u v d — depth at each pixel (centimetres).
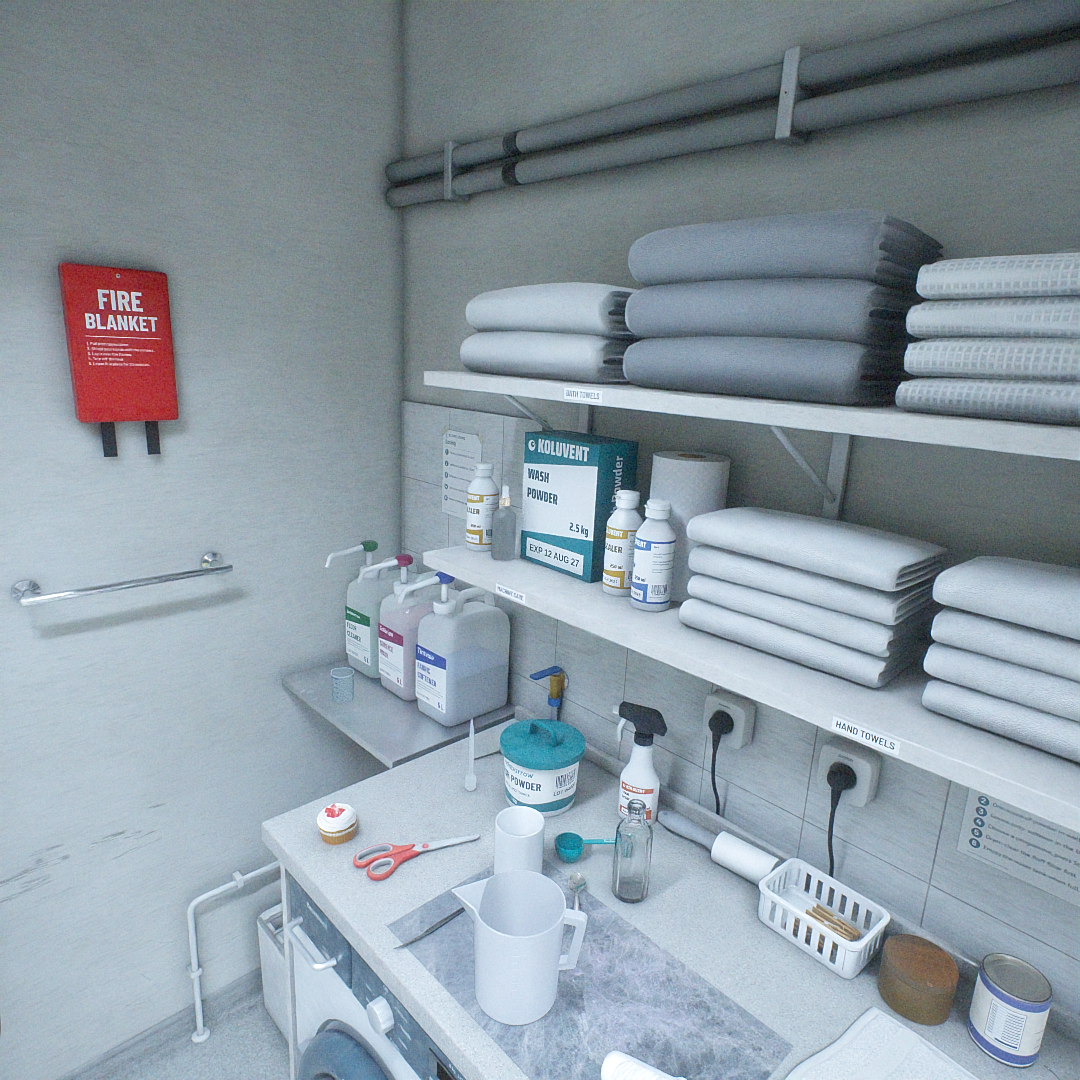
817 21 105.2
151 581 152.6
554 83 141.6
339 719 165.7
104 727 159.8
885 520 108.2
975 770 74.5
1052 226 89.0
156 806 171.5
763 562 98.6
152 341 146.3
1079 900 96.3
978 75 88.0
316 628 190.5
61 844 158.9
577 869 121.5
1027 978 92.3
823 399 87.4
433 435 184.8
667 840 129.7
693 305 95.9
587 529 125.5
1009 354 71.2
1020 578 79.1
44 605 146.9
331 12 160.5
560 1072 87.4
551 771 131.3
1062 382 69.4
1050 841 97.7
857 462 110.0
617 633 107.4
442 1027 92.7
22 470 139.6
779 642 97.3
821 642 94.3
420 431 188.7
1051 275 67.9
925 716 84.7
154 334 146.3
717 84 112.3
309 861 120.6
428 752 156.3
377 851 123.6
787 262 87.2
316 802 135.9
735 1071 88.6
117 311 141.1
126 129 139.5
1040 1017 89.1
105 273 138.5
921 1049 92.2
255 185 157.3
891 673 94.0
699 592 106.0
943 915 109.5
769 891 110.0
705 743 136.8
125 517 153.6
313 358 174.3
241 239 157.6
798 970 103.7
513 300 121.3
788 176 111.3
